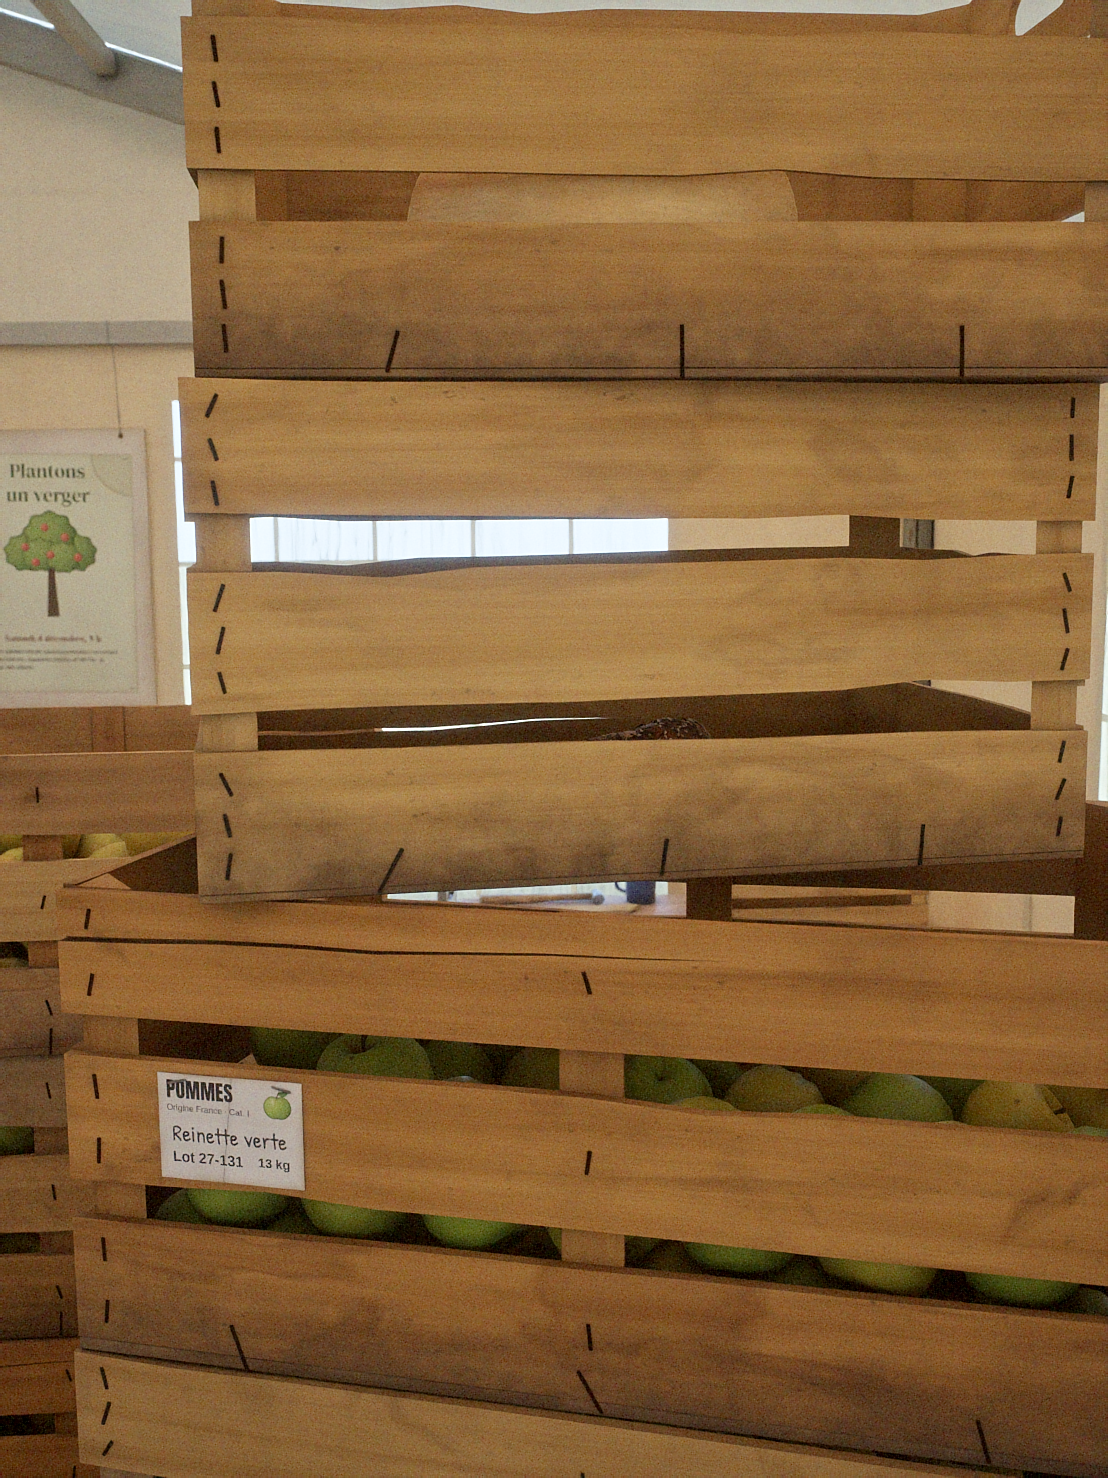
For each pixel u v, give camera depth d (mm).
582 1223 846
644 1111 829
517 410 849
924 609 905
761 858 907
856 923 1188
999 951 774
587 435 857
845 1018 797
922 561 901
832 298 854
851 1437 825
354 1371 891
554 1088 1022
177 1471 925
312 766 853
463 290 834
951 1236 798
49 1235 1489
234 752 845
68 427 4090
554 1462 861
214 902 853
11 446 4075
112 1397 930
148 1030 987
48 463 4083
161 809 1431
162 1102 897
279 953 868
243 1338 906
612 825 888
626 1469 850
